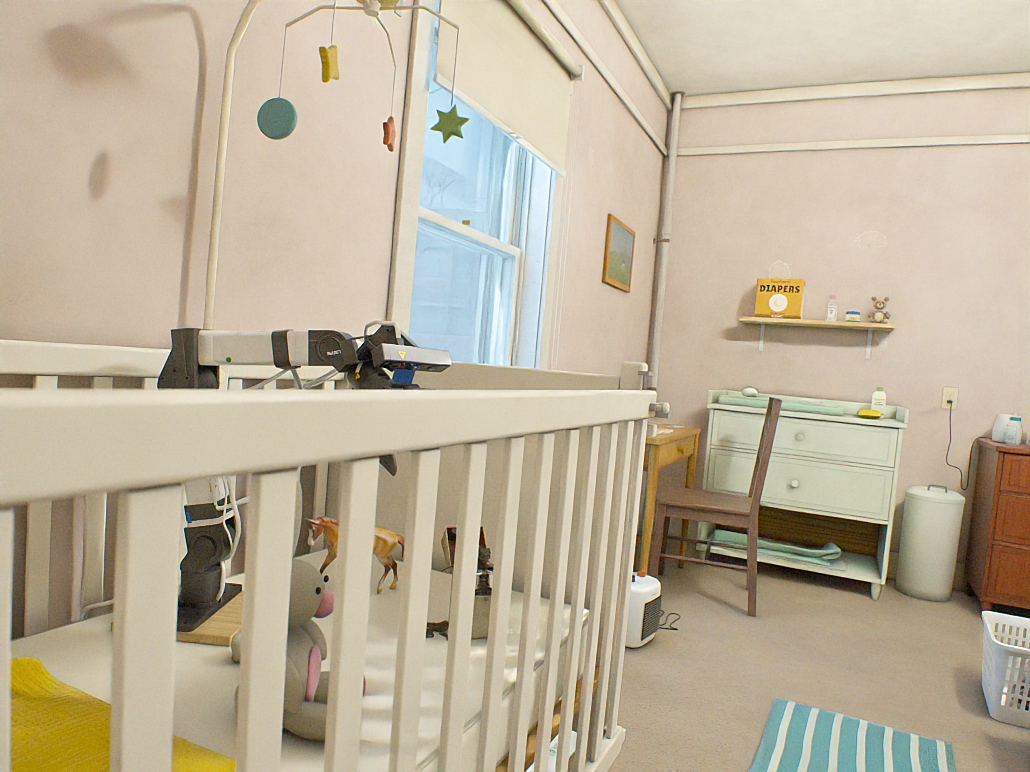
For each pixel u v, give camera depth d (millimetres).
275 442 411
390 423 515
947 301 3495
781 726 1925
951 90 3463
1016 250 3350
